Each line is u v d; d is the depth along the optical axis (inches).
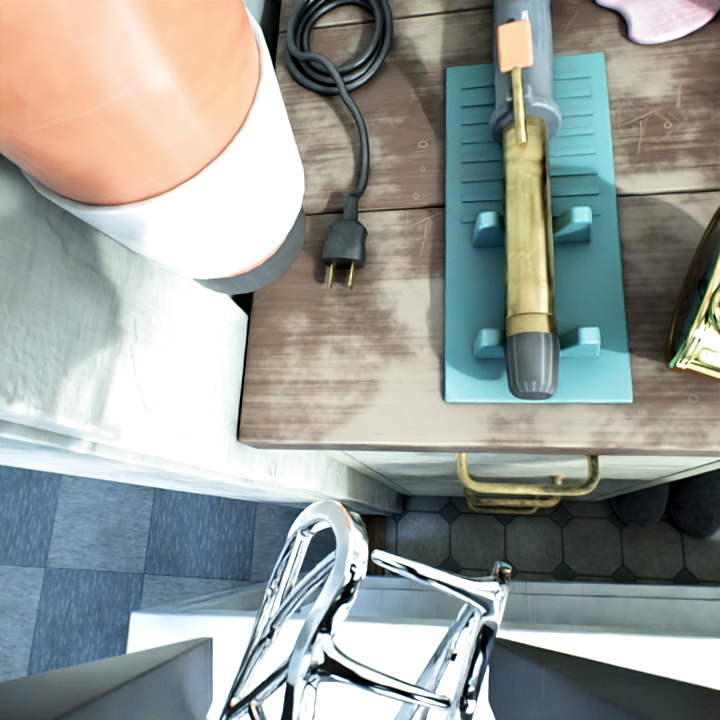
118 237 7.54
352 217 14.42
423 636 18.42
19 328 7.45
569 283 13.39
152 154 6.00
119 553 48.64
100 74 4.96
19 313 7.46
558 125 13.60
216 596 25.65
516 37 12.71
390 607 38.02
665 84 14.49
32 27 4.37
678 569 40.95
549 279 11.98
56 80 4.83
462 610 3.56
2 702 2.06
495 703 3.36
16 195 7.43
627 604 35.62
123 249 9.69
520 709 2.99
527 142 12.97
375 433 13.41
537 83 13.40
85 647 47.01
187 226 7.21
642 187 13.87
